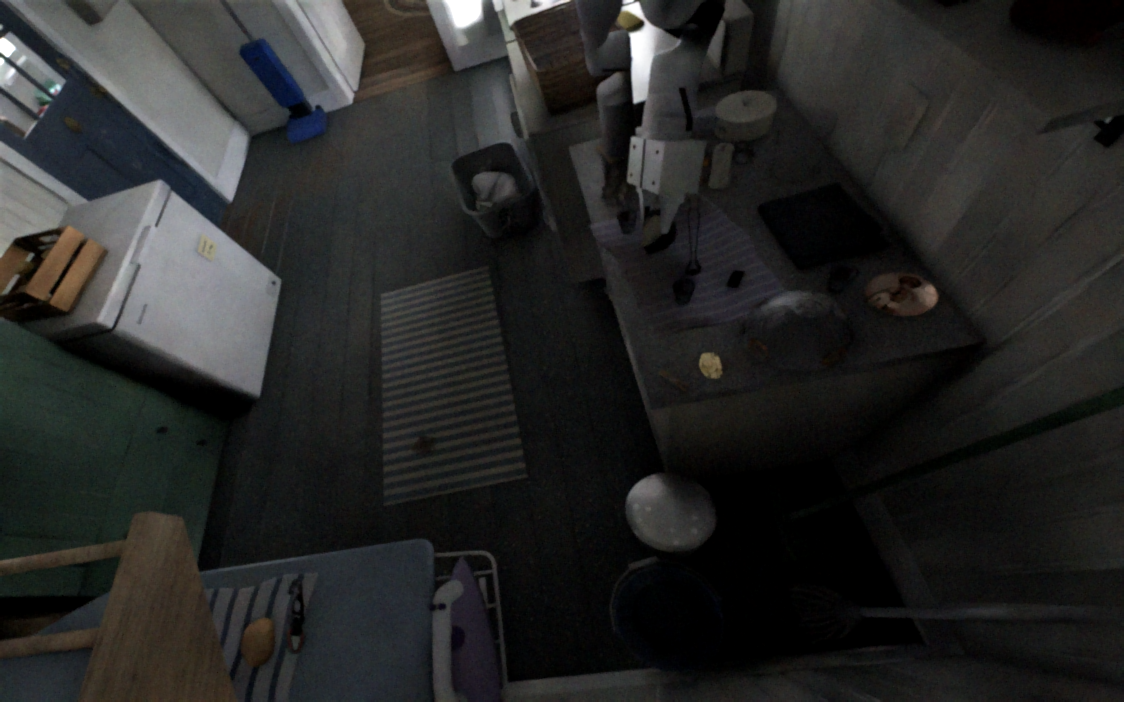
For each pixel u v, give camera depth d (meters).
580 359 2.121
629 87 1.196
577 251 2.101
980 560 1.071
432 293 2.540
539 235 2.575
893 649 1.349
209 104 3.598
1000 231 0.803
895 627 1.400
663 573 1.461
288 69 3.571
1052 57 0.498
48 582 1.513
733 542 1.614
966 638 1.200
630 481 1.799
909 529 1.326
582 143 1.468
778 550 1.569
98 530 1.690
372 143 3.465
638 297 1.126
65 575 1.562
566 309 2.279
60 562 0.504
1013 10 0.515
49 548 1.539
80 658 1.041
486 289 2.460
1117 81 0.464
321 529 2.009
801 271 1.057
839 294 1.007
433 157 3.187
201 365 2.117
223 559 2.050
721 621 1.306
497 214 2.438
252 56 3.289
